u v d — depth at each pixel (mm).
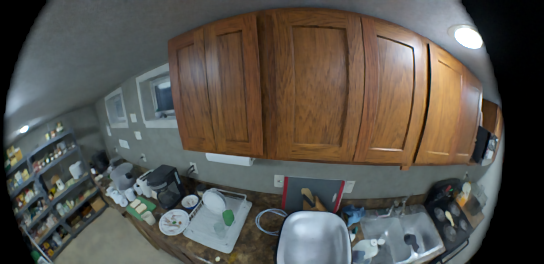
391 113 364
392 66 299
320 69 403
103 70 529
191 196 1122
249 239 792
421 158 346
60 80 223
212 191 982
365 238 618
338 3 267
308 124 489
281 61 423
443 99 213
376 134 415
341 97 416
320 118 467
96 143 1850
